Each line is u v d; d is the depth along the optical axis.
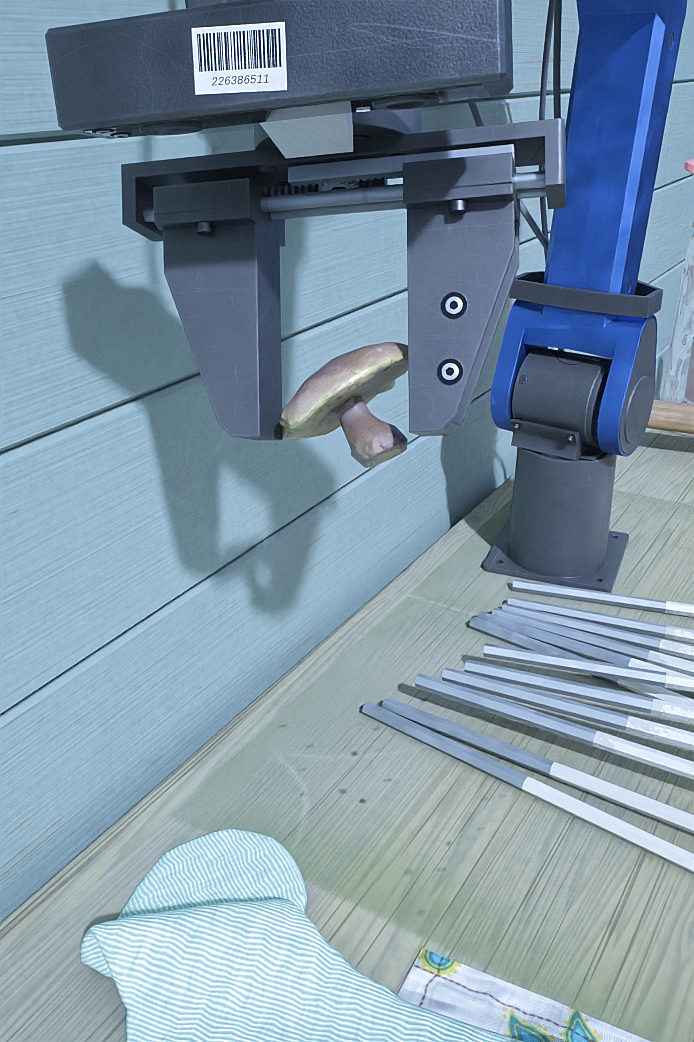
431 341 0.302
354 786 0.474
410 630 0.603
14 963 0.383
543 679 0.508
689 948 0.387
